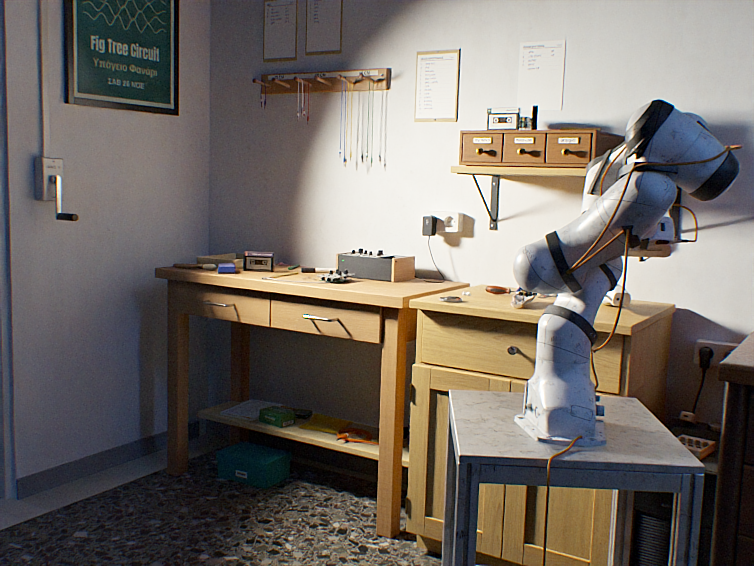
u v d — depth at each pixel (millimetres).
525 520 2212
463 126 2733
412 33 2803
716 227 2347
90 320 2907
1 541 2410
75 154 2791
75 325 2855
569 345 1678
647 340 2182
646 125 1488
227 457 2945
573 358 1682
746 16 2259
